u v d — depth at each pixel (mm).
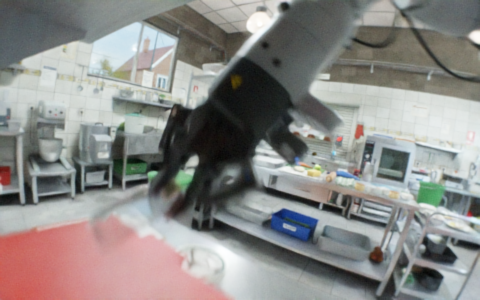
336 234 2033
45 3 202
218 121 194
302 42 154
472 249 2136
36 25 240
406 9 163
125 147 2932
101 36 342
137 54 3516
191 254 504
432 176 2792
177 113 222
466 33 161
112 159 3463
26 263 195
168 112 4328
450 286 1421
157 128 4070
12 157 2103
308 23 151
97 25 290
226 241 2181
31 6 204
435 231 1114
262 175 1963
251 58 163
